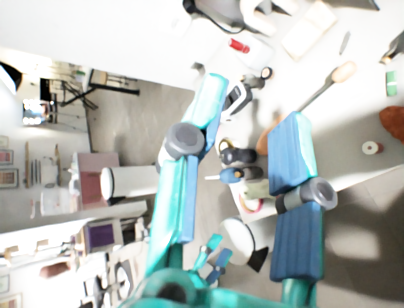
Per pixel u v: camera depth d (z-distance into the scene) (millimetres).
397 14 421
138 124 3408
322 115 532
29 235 2425
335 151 510
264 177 667
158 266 64
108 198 2331
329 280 1235
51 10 568
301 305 74
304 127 114
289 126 117
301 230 86
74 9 582
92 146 6007
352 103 482
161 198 75
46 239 2827
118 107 4179
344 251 1174
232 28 765
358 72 473
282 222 102
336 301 1208
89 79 2863
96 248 2569
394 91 417
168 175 79
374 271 1072
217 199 1975
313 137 550
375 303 1070
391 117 402
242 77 611
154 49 767
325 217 1248
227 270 1884
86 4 580
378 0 444
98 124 5441
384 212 1038
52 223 2364
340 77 419
